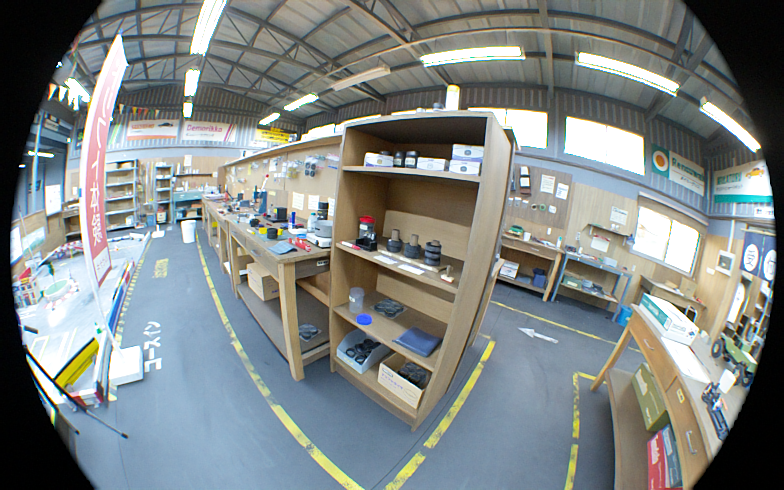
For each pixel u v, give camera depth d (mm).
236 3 1211
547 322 2048
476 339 1736
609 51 989
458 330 776
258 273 1555
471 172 699
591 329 1856
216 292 1743
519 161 3030
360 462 672
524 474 548
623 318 1860
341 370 1197
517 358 1481
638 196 1825
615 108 1740
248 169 2721
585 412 821
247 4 1301
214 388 812
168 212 3897
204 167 4471
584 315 2207
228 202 2730
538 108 2611
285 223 1448
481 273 810
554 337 1754
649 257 1826
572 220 2649
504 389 1167
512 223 3280
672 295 1250
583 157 2350
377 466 662
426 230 1089
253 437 643
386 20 2024
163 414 470
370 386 1005
